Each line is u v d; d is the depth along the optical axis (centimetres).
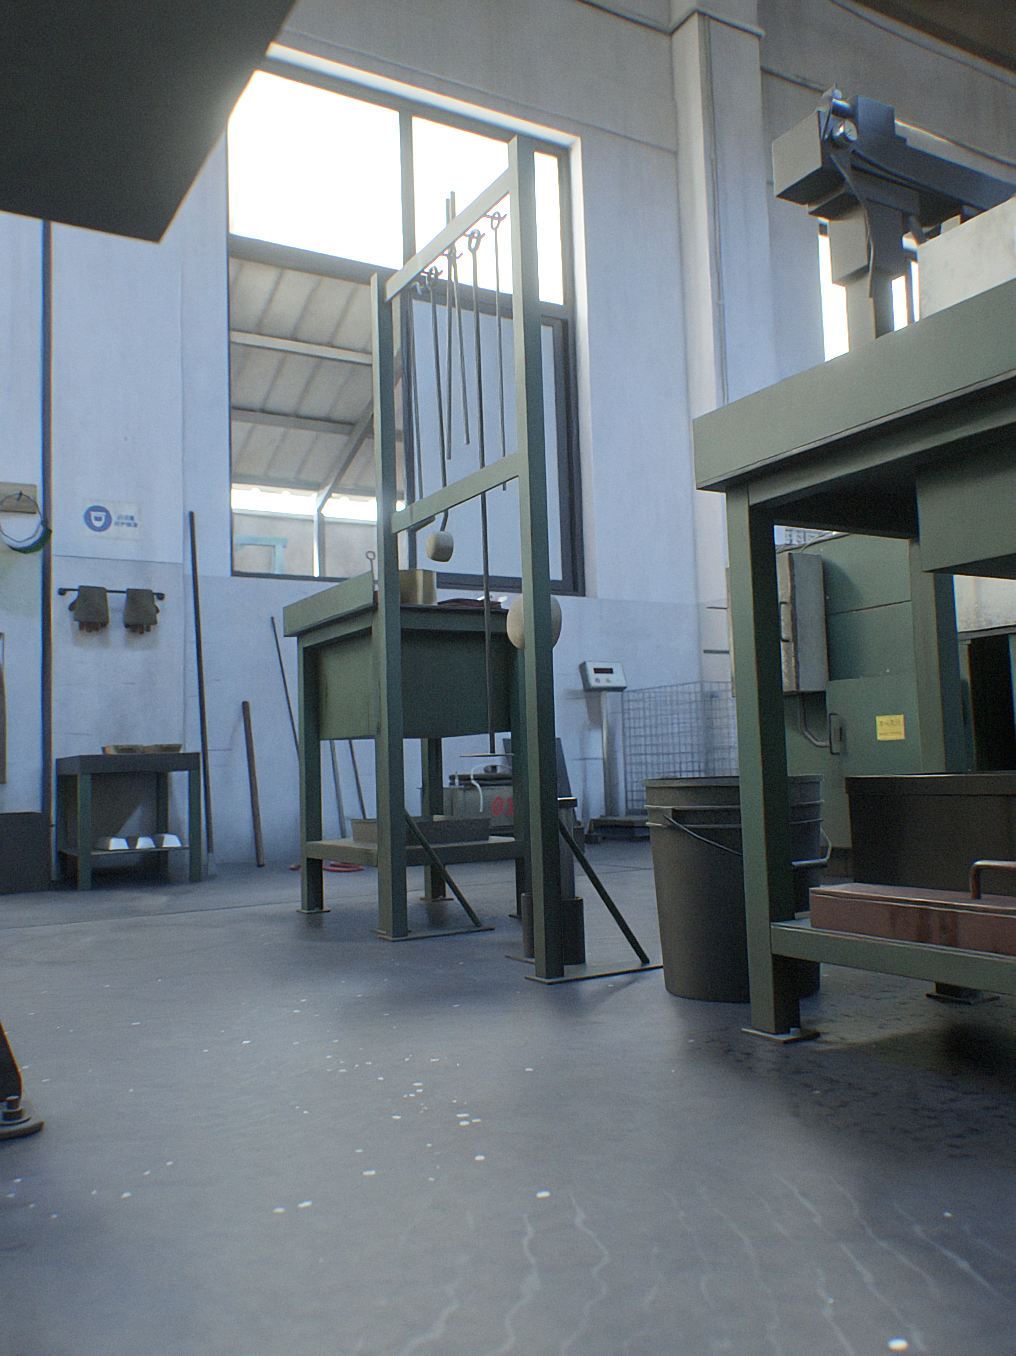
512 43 641.4
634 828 564.7
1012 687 318.2
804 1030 158.8
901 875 151.8
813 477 151.7
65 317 478.5
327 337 667.3
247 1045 163.5
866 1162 108.0
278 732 535.7
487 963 225.8
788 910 159.7
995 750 320.4
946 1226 92.7
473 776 531.3
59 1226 99.0
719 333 668.9
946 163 346.3
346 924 291.4
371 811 556.3
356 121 604.0
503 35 638.7
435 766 342.1
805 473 153.0
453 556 608.4
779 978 157.8
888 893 143.3
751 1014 160.7
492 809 523.2
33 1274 89.4
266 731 532.8
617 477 652.2
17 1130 124.1
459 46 619.8
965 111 850.7
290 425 720.8
